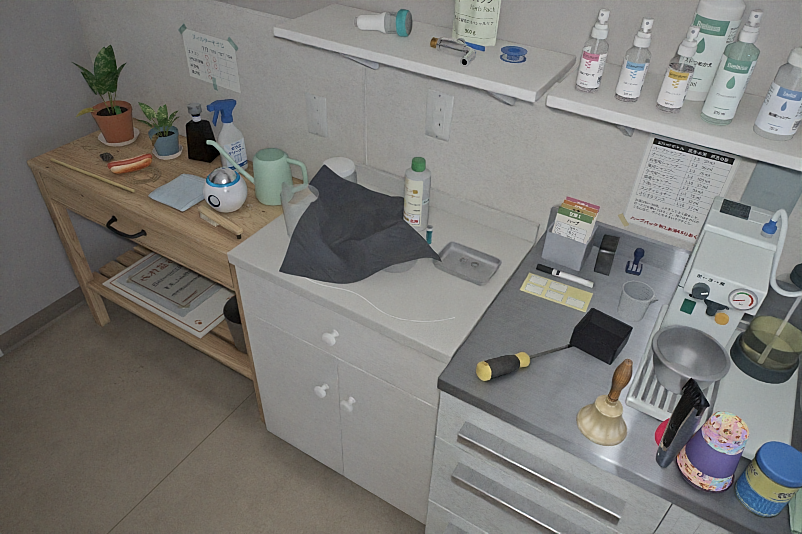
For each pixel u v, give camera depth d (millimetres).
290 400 1651
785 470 813
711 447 847
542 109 1276
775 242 902
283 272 1330
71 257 2070
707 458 857
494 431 1067
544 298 1220
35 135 1981
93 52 2026
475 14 1159
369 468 1619
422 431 1378
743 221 945
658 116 961
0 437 1888
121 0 1807
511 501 1119
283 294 1378
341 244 1410
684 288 888
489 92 1151
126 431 1921
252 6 1548
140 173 1802
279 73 1624
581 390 1034
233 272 1548
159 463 1835
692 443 884
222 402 2023
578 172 1311
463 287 1314
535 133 1315
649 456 935
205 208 1613
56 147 2059
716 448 842
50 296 2246
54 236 2172
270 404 1732
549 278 1271
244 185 1637
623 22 1100
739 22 939
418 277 1336
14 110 1895
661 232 1282
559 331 1146
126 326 2288
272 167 1614
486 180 1452
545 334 1138
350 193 1523
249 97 1738
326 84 1557
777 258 897
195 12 1669
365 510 1737
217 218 1578
